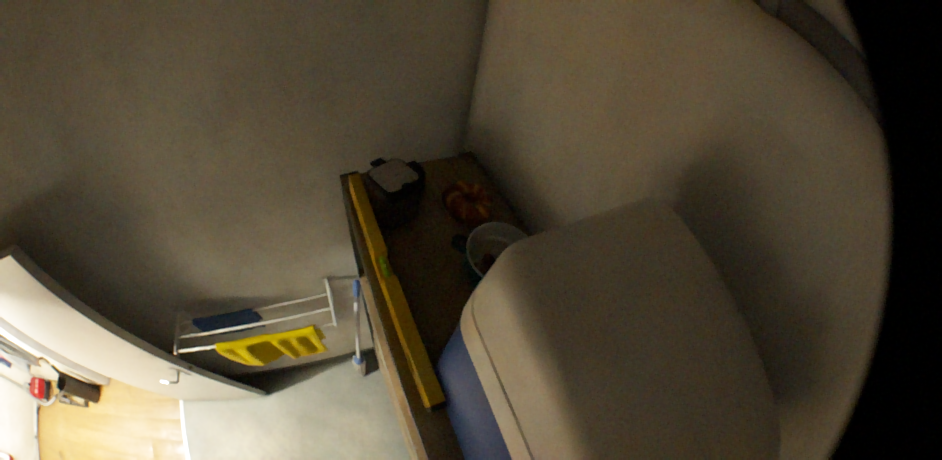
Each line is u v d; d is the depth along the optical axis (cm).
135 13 24.5
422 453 57.9
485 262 43.8
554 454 9.5
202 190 57.1
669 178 23.3
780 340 7.7
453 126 68.6
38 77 17.5
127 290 70.0
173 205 56.3
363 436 158.6
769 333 9.5
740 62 10.1
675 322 11.3
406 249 50.6
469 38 51.2
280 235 77.9
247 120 49.7
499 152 58.7
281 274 92.4
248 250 78.0
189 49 34.6
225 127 48.8
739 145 13.3
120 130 37.3
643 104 24.3
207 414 151.7
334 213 78.7
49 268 45.6
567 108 37.1
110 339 57.6
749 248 13.4
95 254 53.6
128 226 53.8
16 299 26.8
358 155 66.4
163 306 83.9
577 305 12.7
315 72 47.8
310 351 103.9
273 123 52.6
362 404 174.4
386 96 56.8
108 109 33.0
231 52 38.6
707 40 12.9
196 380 107.9
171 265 70.4
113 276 62.8
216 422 149.2
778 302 9.0
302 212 74.2
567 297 13.0
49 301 34.7
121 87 32.0
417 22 45.9
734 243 15.3
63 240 43.9
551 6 32.0
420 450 58.4
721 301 11.7
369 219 48.1
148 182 48.8
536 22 36.4
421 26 46.8
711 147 16.8
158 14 27.1
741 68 10.3
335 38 44.0
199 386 119.2
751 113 10.9
